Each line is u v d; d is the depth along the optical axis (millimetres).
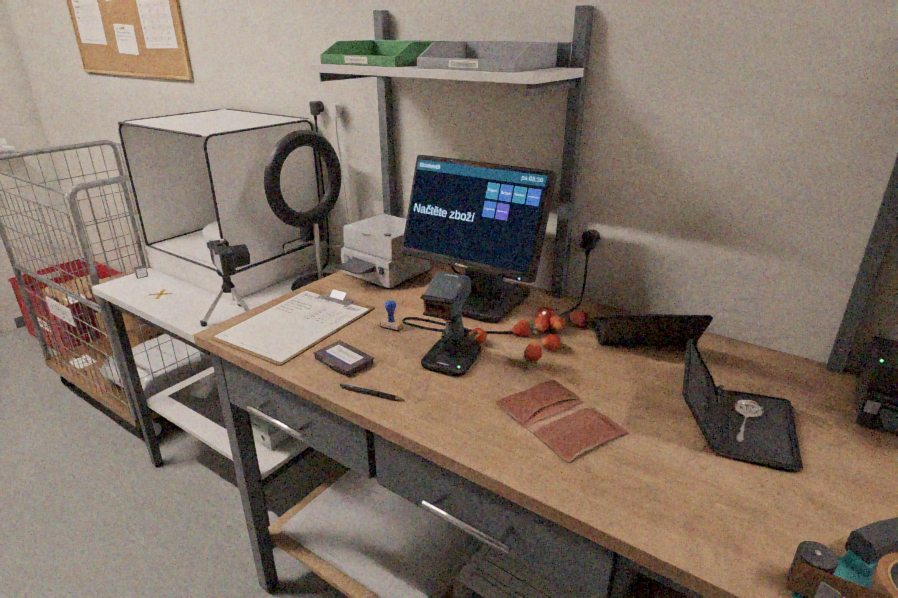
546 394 1069
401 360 1195
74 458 2176
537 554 902
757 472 893
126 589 1667
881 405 965
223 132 1551
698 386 990
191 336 1527
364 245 1535
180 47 2049
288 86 1818
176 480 2069
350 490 1738
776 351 1227
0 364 2786
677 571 738
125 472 2107
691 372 987
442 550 1538
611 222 1352
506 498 897
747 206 1170
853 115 1017
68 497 1995
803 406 1048
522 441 960
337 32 1626
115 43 2283
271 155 1542
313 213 1705
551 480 877
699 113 1160
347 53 1427
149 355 2329
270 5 1739
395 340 1271
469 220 1327
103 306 1934
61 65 2627
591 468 901
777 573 727
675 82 1165
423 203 1387
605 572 830
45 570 1726
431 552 1532
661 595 1263
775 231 1156
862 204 1056
